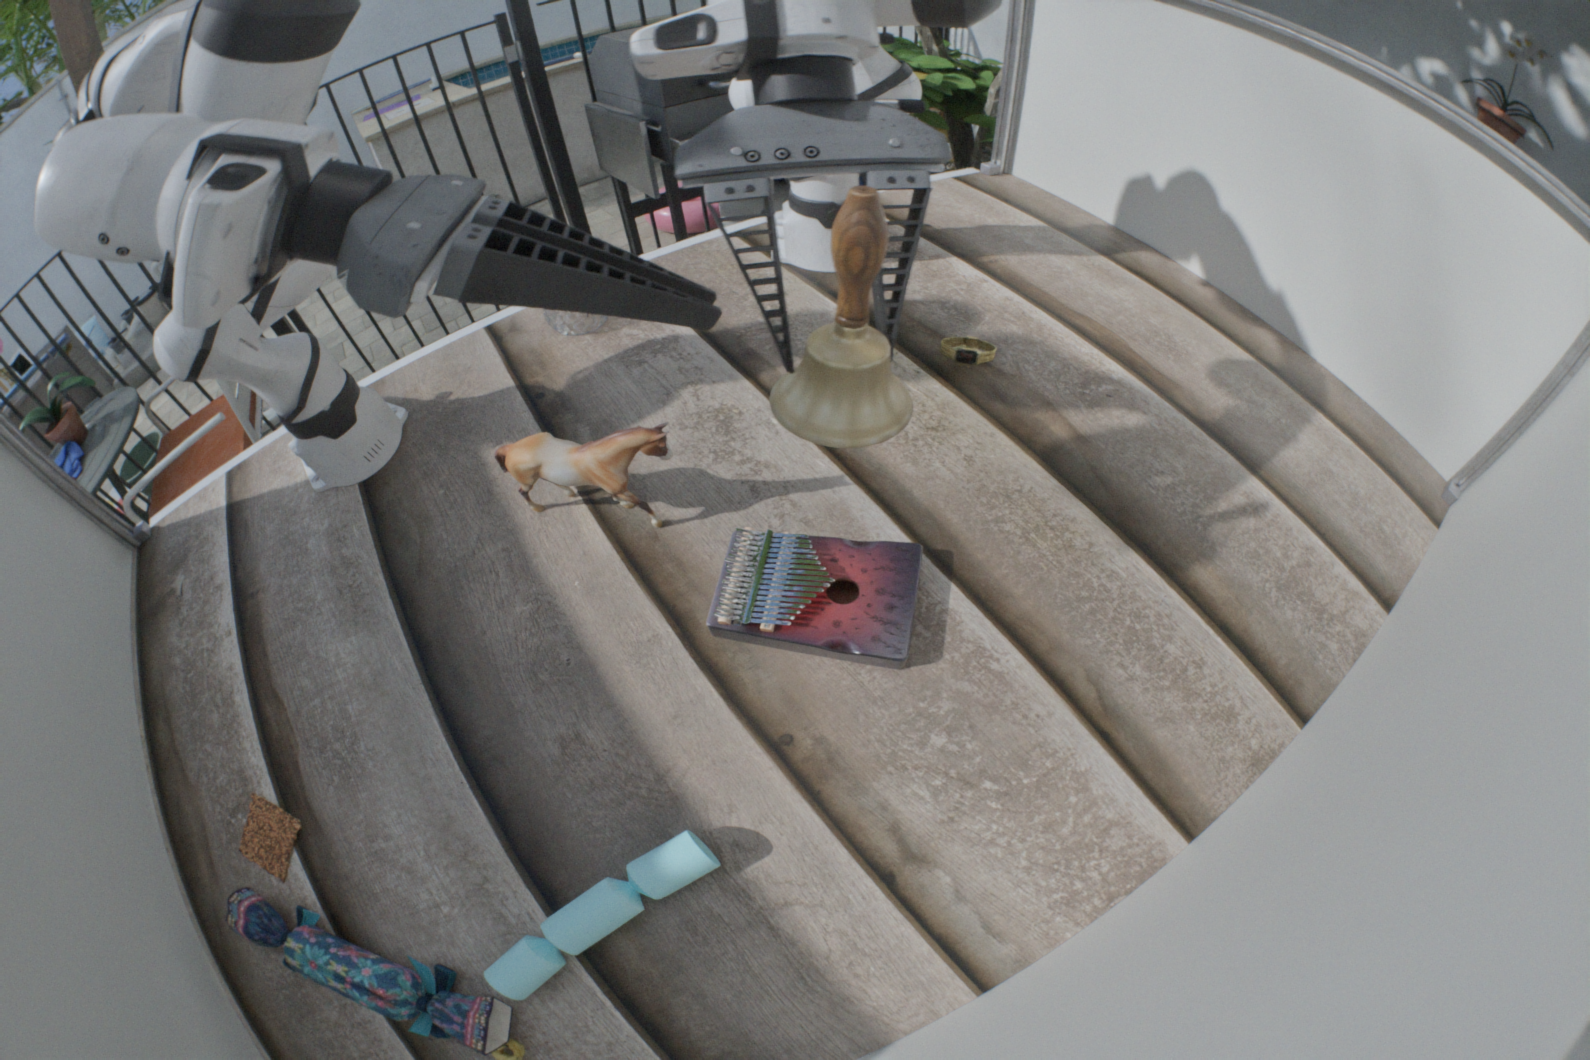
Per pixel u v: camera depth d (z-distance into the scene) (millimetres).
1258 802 459
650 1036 421
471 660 637
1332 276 732
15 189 972
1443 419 671
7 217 1050
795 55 251
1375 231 604
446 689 619
